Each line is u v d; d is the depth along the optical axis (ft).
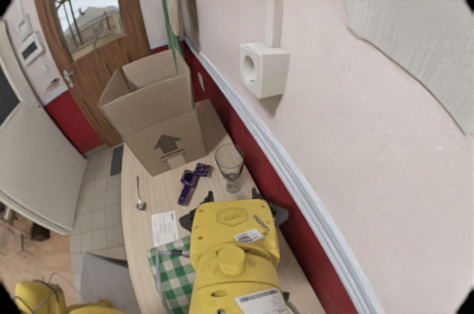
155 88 0.884
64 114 3.232
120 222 3.392
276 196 1.220
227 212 0.624
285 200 1.076
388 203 0.323
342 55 0.343
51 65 1.988
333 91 0.434
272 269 0.346
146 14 2.745
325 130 0.534
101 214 3.454
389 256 0.304
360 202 0.440
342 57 0.346
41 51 1.399
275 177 1.127
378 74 0.265
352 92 0.367
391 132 0.283
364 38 0.252
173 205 1.314
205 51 1.873
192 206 1.314
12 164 1.112
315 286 0.910
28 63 1.238
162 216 1.240
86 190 3.908
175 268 0.952
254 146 1.343
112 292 1.036
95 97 3.546
